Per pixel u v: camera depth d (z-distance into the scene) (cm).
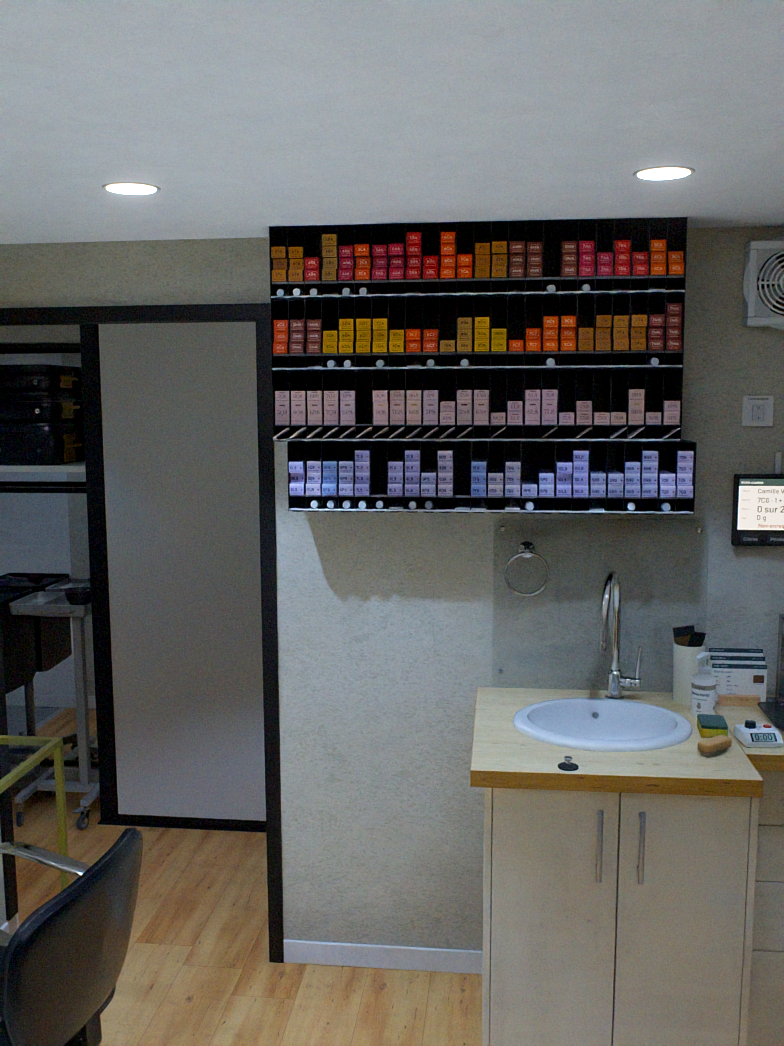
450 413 263.2
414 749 294.9
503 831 228.8
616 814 225.3
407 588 289.1
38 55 130.8
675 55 132.1
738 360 270.7
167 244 284.3
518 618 286.5
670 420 256.7
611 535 280.5
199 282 284.7
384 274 260.8
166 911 338.5
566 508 272.6
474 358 272.8
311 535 290.3
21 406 398.3
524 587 285.2
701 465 275.3
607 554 281.3
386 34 124.3
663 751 236.5
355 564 289.9
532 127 167.6
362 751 296.8
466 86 145.4
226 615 392.7
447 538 285.9
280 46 128.4
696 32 123.7
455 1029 274.1
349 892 303.0
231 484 385.8
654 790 221.1
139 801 407.0
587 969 230.7
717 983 227.6
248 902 344.5
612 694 276.6
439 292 260.4
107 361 385.2
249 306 282.5
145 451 388.0
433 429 262.4
